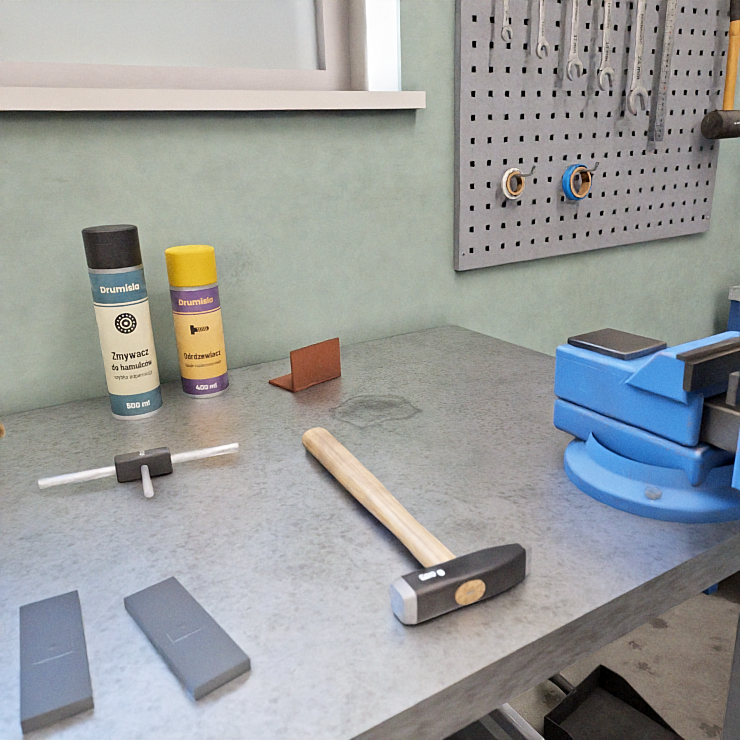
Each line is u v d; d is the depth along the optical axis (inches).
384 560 22.23
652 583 20.99
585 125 51.87
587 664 65.62
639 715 59.69
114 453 30.83
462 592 19.55
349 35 47.46
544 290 54.83
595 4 49.42
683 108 57.15
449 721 17.46
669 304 63.88
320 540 23.48
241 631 19.26
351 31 47.15
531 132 49.28
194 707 16.75
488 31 45.22
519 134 48.75
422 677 17.39
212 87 43.53
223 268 40.32
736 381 21.18
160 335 39.35
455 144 46.68
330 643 18.67
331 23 46.59
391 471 28.17
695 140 58.99
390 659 18.02
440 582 19.33
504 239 50.48
